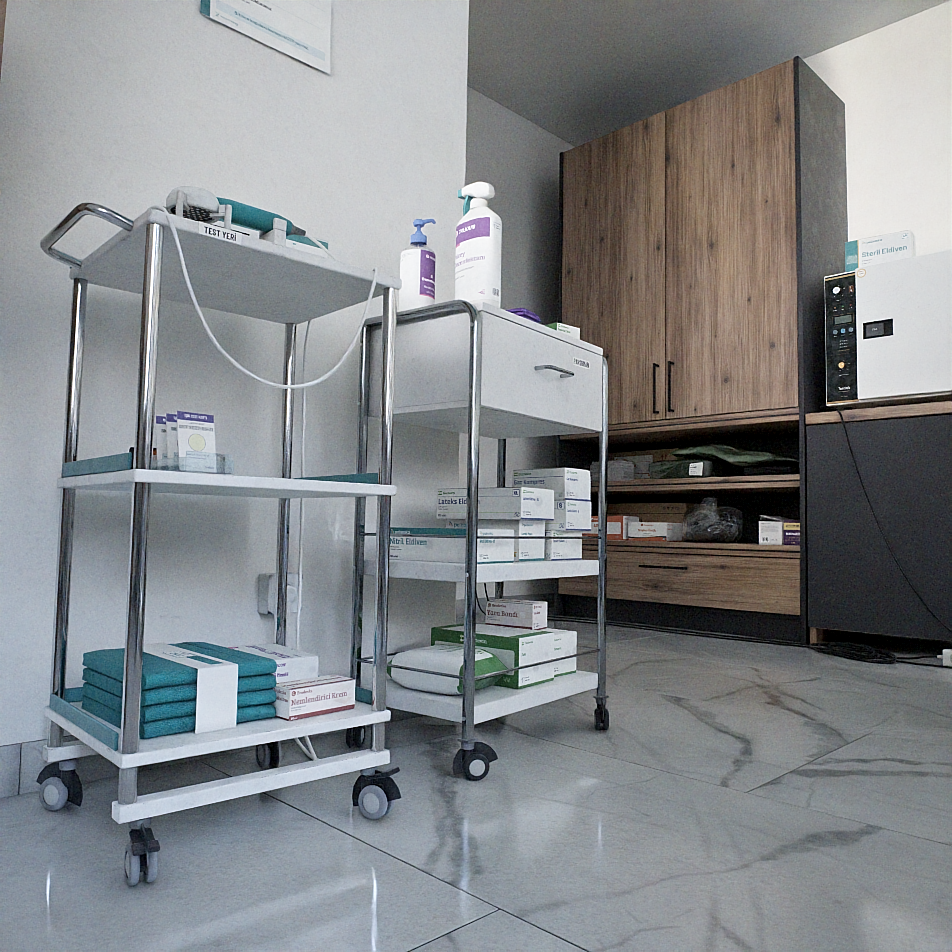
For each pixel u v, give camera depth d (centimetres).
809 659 274.9
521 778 137.9
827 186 346.4
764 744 162.7
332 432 168.6
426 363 151.0
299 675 125.4
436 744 158.5
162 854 102.7
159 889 92.8
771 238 333.9
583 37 369.7
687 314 360.6
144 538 97.0
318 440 166.0
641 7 347.2
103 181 136.7
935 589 279.5
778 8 345.3
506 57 386.9
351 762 115.6
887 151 351.6
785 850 108.0
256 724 110.4
